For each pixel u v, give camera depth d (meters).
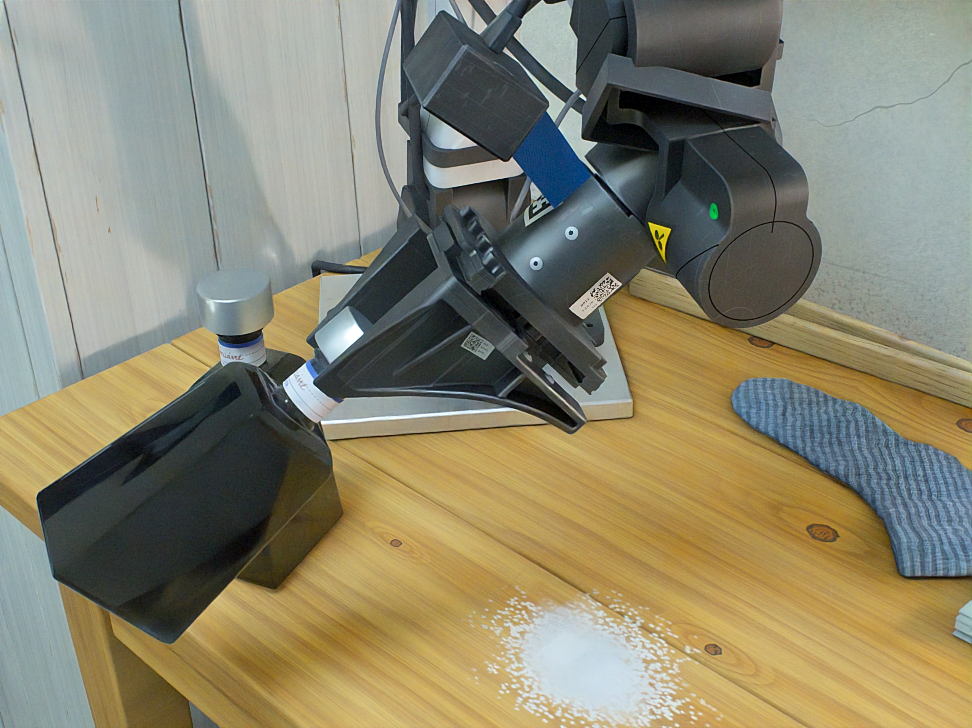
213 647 0.795
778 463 0.924
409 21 0.880
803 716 0.733
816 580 0.824
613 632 0.793
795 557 0.842
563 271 0.645
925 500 0.875
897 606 0.802
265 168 1.164
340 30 1.170
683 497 0.897
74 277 1.073
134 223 1.094
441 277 0.624
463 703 0.750
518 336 0.637
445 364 0.654
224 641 0.798
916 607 0.801
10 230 1.051
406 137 1.263
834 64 1.008
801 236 0.587
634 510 0.887
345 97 1.198
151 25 1.044
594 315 1.047
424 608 0.816
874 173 1.019
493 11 0.850
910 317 1.045
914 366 0.983
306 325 1.103
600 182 0.654
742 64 0.612
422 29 1.232
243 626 0.808
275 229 1.194
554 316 0.643
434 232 0.667
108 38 1.023
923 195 0.997
